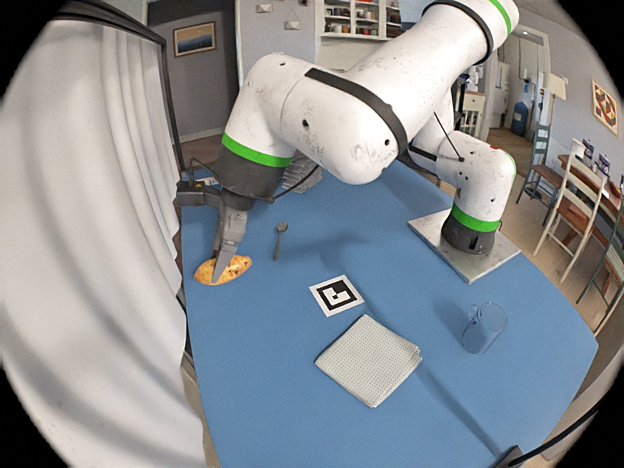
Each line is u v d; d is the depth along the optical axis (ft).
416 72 0.768
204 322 1.631
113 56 0.894
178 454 0.709
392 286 1.858
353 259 2.085
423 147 2.079
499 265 1.932
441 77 0.809
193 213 2.631
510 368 1.234
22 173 0.300
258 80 0.970
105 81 0.893
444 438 0.990
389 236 2.295
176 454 0.691
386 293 1.811
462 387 1.214
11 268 0.238
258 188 1.205
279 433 1.096
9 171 0.233
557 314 1.459
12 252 0.250
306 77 0.867
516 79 13.751
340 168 0.848
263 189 1.224
